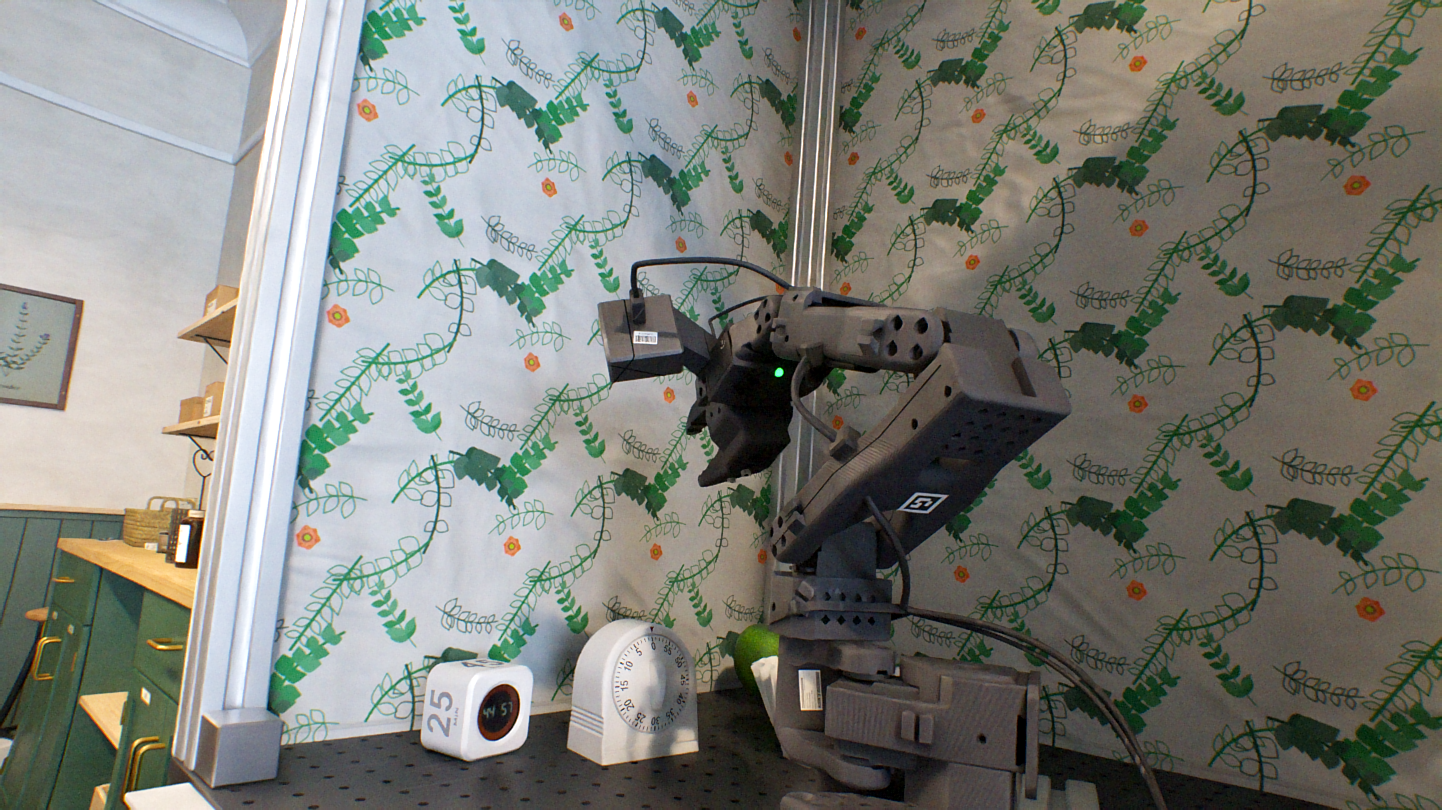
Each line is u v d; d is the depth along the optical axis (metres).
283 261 0.531
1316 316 0.627
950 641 0.799
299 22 0.547
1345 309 0.614
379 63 0.622
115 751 2.277
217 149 3.605
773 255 0.958
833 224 0.982
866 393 0.911
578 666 0.606
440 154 0.656
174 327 3.477
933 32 0.920
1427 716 0.551
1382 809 0.560
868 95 0.973
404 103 0.636
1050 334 0.774
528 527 0.701
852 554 0.370
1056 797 0.447
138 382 3.374
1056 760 0.667
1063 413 0.287
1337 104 0.637
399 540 0.619
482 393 0.674
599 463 0.759
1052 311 0.776
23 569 3.089
